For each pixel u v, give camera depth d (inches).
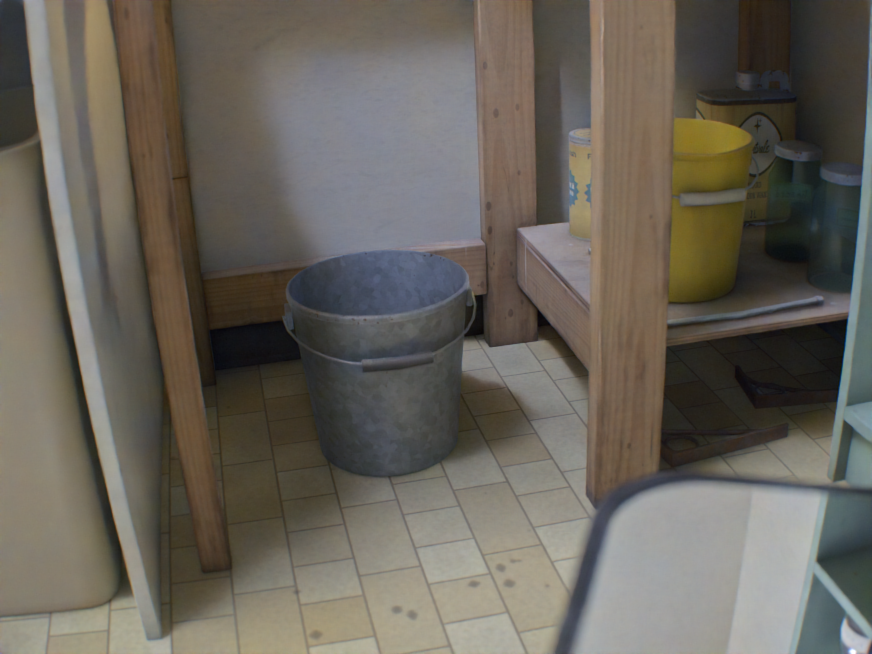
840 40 62.63
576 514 51.77
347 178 65.76
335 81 63.03
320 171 65.16
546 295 62.37
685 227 52.33
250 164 63.91
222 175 63.76
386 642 43.48
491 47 61.81
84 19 43.23
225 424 61.86
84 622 44.75
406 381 53.06
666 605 17.62
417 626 44.40
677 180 51.23
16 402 40.50
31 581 44.23
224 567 48.35
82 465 43.11
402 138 65.52
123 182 55.63
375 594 46.58
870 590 17.41
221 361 68.64
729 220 52.88
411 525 51.57
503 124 64.00
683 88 68.44
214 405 64.16
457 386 56.33
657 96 43.79
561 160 68.59
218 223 64.95
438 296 59.12
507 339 70.16
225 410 63.50
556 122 67.42
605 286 46.95
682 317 52.90
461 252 66.84
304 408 63.38
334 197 66.06
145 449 50.33
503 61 62.34
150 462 51.73
